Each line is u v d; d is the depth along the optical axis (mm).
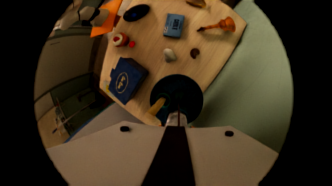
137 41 313
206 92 323
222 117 163
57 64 393
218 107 199
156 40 297
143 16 253
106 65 400
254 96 93
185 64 313
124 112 544
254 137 58
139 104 448
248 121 87
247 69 134
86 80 1301
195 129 51
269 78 57
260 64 86
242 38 178
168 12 229
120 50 346
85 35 664
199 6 179
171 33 258
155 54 323
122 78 316
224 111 167
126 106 482
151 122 483
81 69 1018
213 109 216
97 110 1266
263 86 73
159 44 302
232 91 171
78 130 245
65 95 802
